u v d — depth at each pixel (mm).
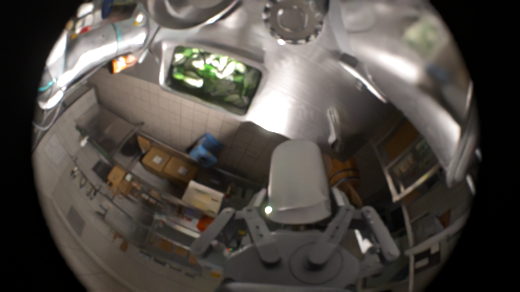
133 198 1571
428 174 454
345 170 1306
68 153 886
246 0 214
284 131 484
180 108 1571
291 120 448
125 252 942
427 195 870
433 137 55
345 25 132
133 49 270
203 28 276
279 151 181
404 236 2794
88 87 1235
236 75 353
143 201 1512
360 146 459
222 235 91
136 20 190
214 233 86
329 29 232
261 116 459
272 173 172
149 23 236
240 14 245
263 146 1780
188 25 226
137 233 1279
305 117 430
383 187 2015
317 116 418
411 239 438
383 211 2699
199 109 1543
